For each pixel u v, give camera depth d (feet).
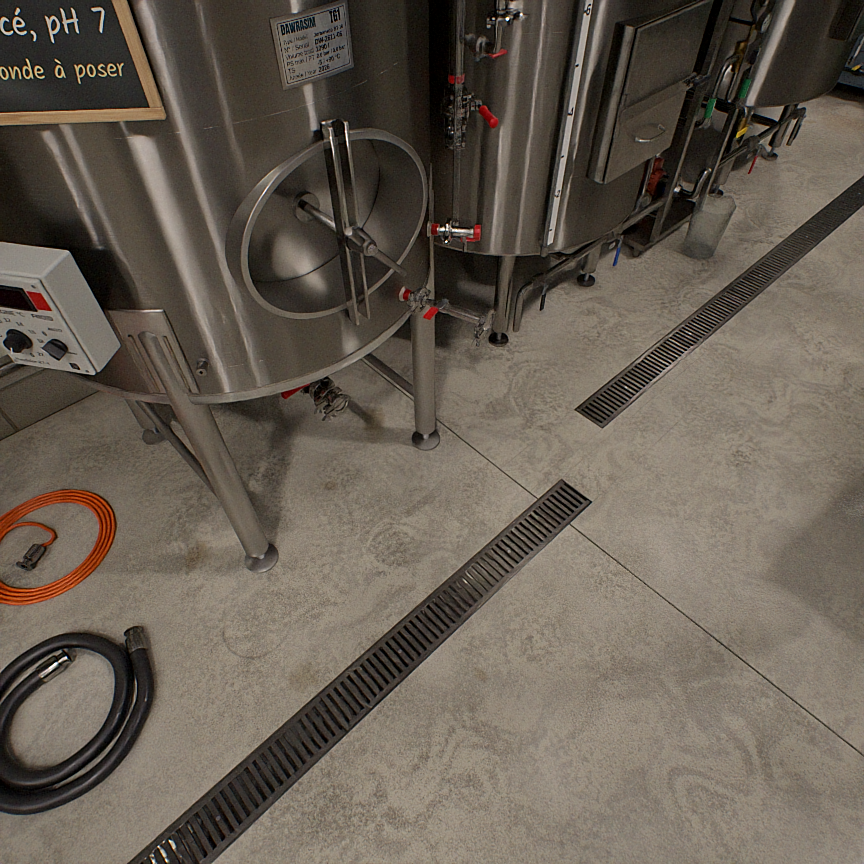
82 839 4.882
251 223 3.392
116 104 2.806
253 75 3.006
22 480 7.193
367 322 4.589
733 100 8.981
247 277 3.575
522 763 5.173
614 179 6.881
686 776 5.100
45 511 6.904
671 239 10.307
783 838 4.823
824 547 6.472
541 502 6.889
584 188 6.725
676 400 7.885
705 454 7.302
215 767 5.190
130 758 5.248
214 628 5.980
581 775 5.111
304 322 4.185
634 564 6.366
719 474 7.107
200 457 4.932
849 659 5.712
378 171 4.438
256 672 5.697
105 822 4.952
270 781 5.117
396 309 4.828
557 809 4.956
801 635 5.862
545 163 6.371
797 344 8.547
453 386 8.110
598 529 6.646
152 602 6.168
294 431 7.630
